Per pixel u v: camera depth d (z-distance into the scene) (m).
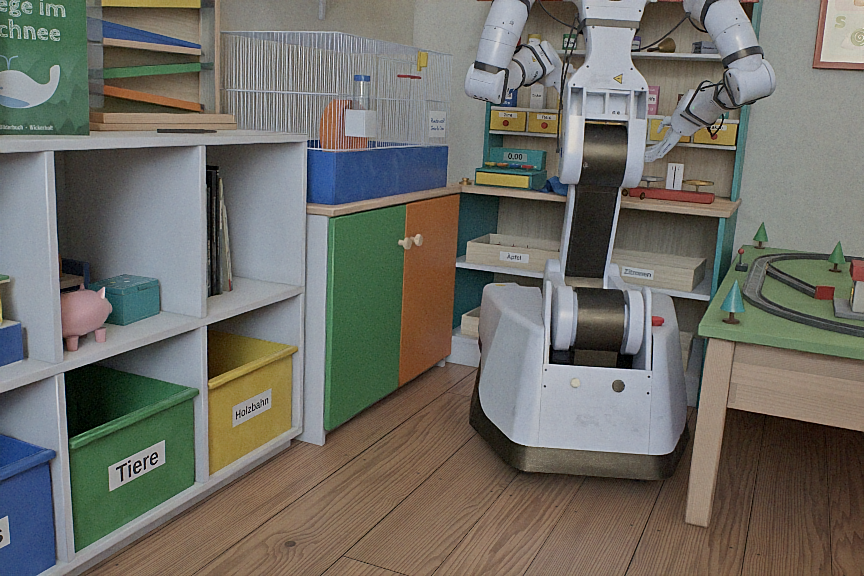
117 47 1.729
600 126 2.030
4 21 1.305
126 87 1.782
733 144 2.650
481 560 1.618
